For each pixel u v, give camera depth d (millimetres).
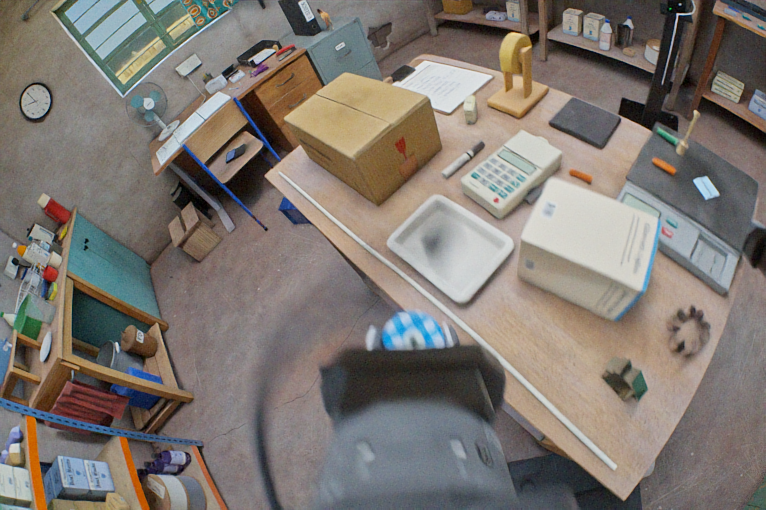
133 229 2092
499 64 2284
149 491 990
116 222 1954
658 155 500
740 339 889
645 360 388
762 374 769
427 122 641
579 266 382
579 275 397
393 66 2698
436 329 253
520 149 609
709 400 847
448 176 672
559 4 2053
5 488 326
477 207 617
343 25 1818
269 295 1774
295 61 1745
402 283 584
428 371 179
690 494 698
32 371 879
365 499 83
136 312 1666
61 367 860
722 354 904
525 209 583
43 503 413
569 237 397
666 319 403
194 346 1759
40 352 877
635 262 350
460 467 94
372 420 121
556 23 2236
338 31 1822
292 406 1402
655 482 790
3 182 1112
